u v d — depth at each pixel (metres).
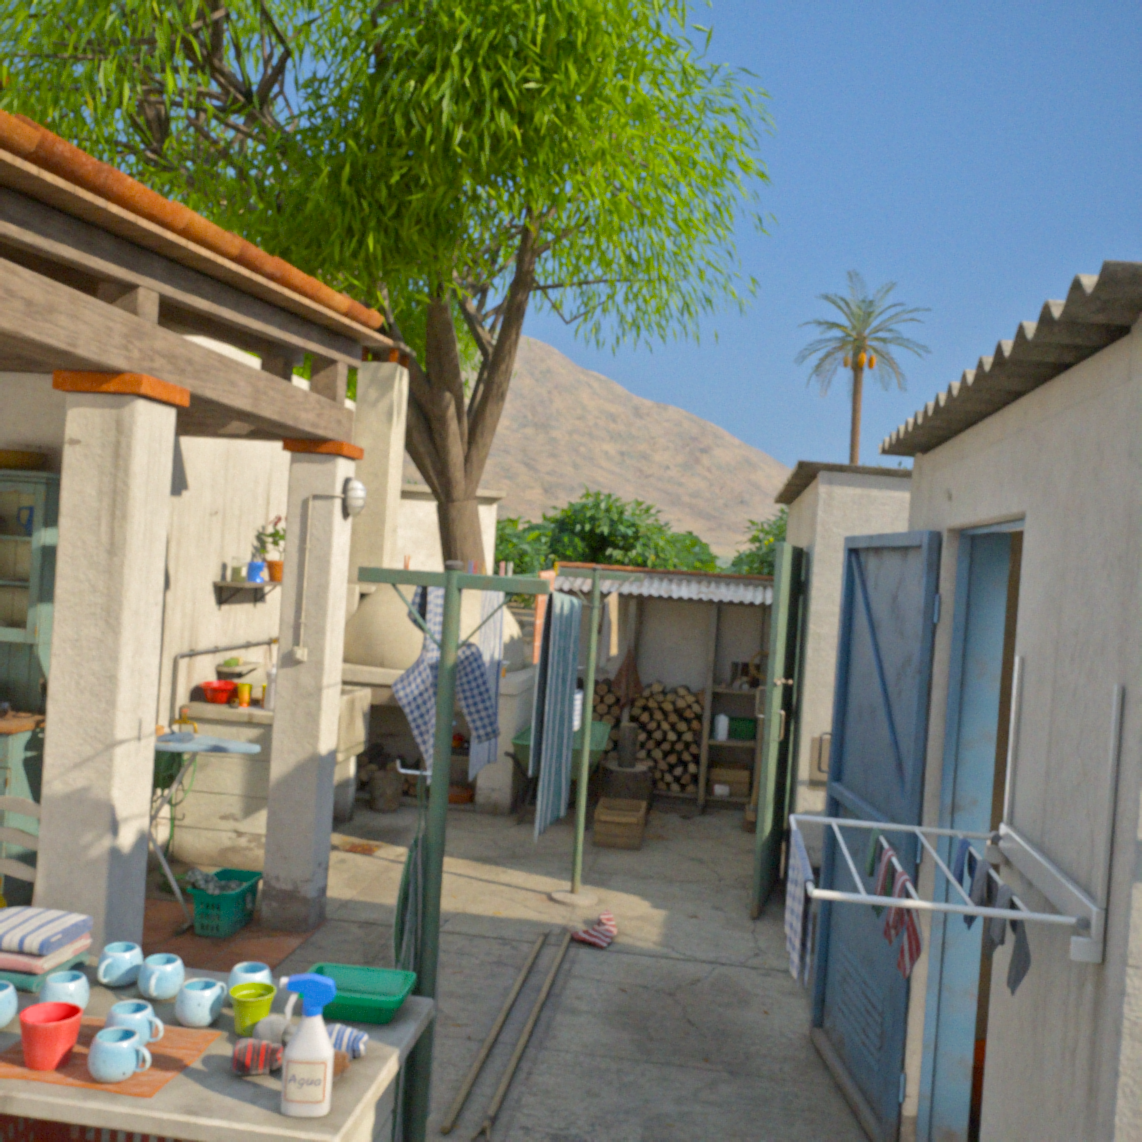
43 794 3.501
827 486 6.140
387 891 5.984
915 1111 3.514
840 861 4.317
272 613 7.427
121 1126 1.996
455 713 8.519
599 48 6.735
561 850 7.071
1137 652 1.801
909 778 3.513
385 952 5.081
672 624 9.167
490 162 7.416
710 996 4.821
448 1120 3.561
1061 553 2.250
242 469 6.822
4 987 2.319
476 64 6.876
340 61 6.901
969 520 3.142
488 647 4.385
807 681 6.153
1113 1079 1.776
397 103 7.281
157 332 3.581
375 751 8.381
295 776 5.271
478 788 7.935
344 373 5.381
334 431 5.216
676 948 5.398
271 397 4.488
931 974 3.488
